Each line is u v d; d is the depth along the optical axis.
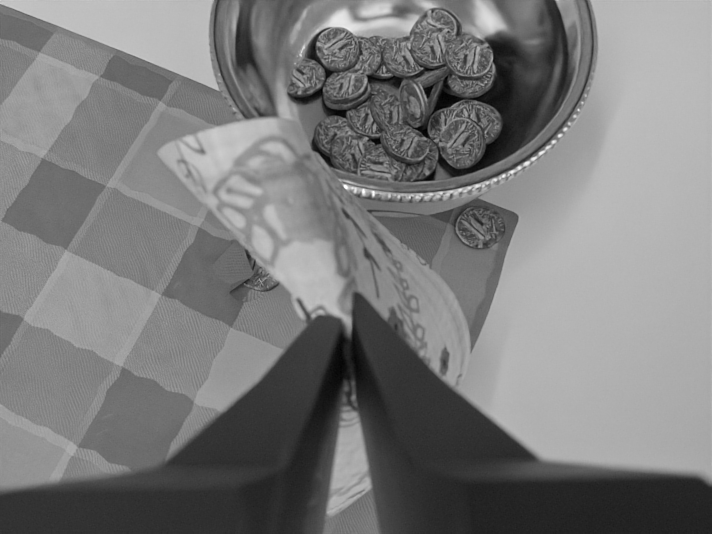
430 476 0.062
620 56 0.344
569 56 0.258
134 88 0.334
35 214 0.310
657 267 0.304
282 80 0.313
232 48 0.255
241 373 0.286
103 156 0.321
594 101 0.334
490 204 0.314
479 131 0.295
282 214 0.112
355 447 0.151
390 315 0.151
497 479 0.051
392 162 0.295
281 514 0.067
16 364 0.286
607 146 0.326
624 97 0.335
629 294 0.300
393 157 0.291
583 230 0.310
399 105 0.311
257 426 0.079
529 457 0.072
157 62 0.340
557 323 0.295
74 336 0.291
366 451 0.110
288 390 0.087
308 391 0.087
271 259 0.114
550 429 0.279
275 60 0.308
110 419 0.279
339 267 0.116
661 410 0.282
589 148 0.325
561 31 0.270
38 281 0.299
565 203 0.315
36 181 0.316
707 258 0.306
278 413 0.082
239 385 0.284
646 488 0.050
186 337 0.291
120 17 0.350
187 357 0.288
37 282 0.299
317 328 0.108
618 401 0.284
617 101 0.335
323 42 0.319
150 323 0.293
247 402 0.084
